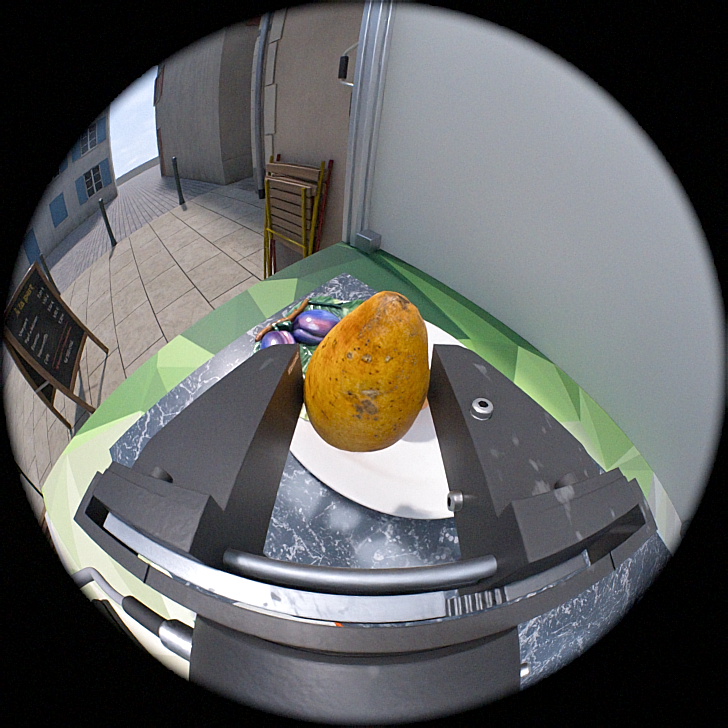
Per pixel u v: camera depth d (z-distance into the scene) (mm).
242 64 1478
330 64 447
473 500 51
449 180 333
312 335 334
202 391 306
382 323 68
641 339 226
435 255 453
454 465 68
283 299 419
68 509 132
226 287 1706
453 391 74
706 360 98
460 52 128
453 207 364
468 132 250
